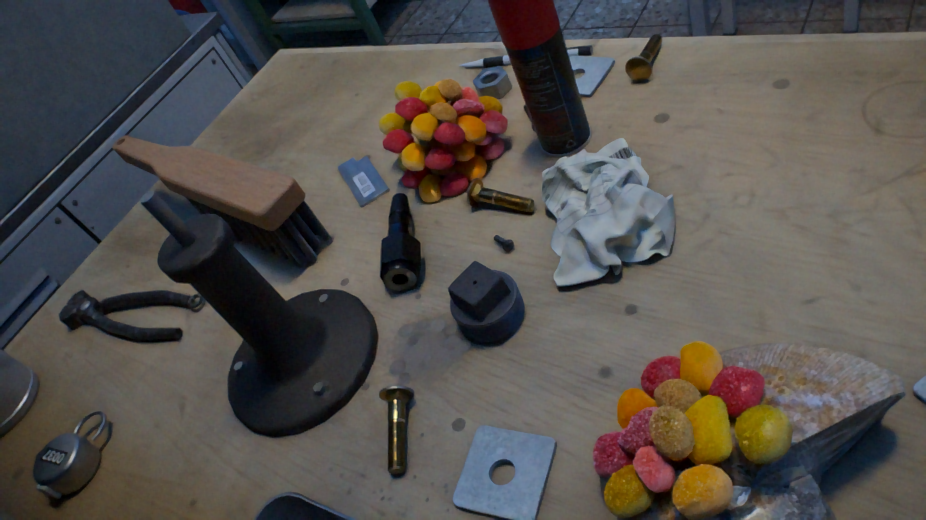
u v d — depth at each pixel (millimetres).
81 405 573
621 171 454
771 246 425
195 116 1023
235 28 2720
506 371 438
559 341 438
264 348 464
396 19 2799
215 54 1034
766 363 331
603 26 2210
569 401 407
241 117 809
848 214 419
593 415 396
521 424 409
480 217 541
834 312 382
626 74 592
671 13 2119
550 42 481
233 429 492
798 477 301
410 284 510
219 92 1051
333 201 629
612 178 460
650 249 447
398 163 618
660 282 438
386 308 514
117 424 541
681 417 306
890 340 360
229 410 505
